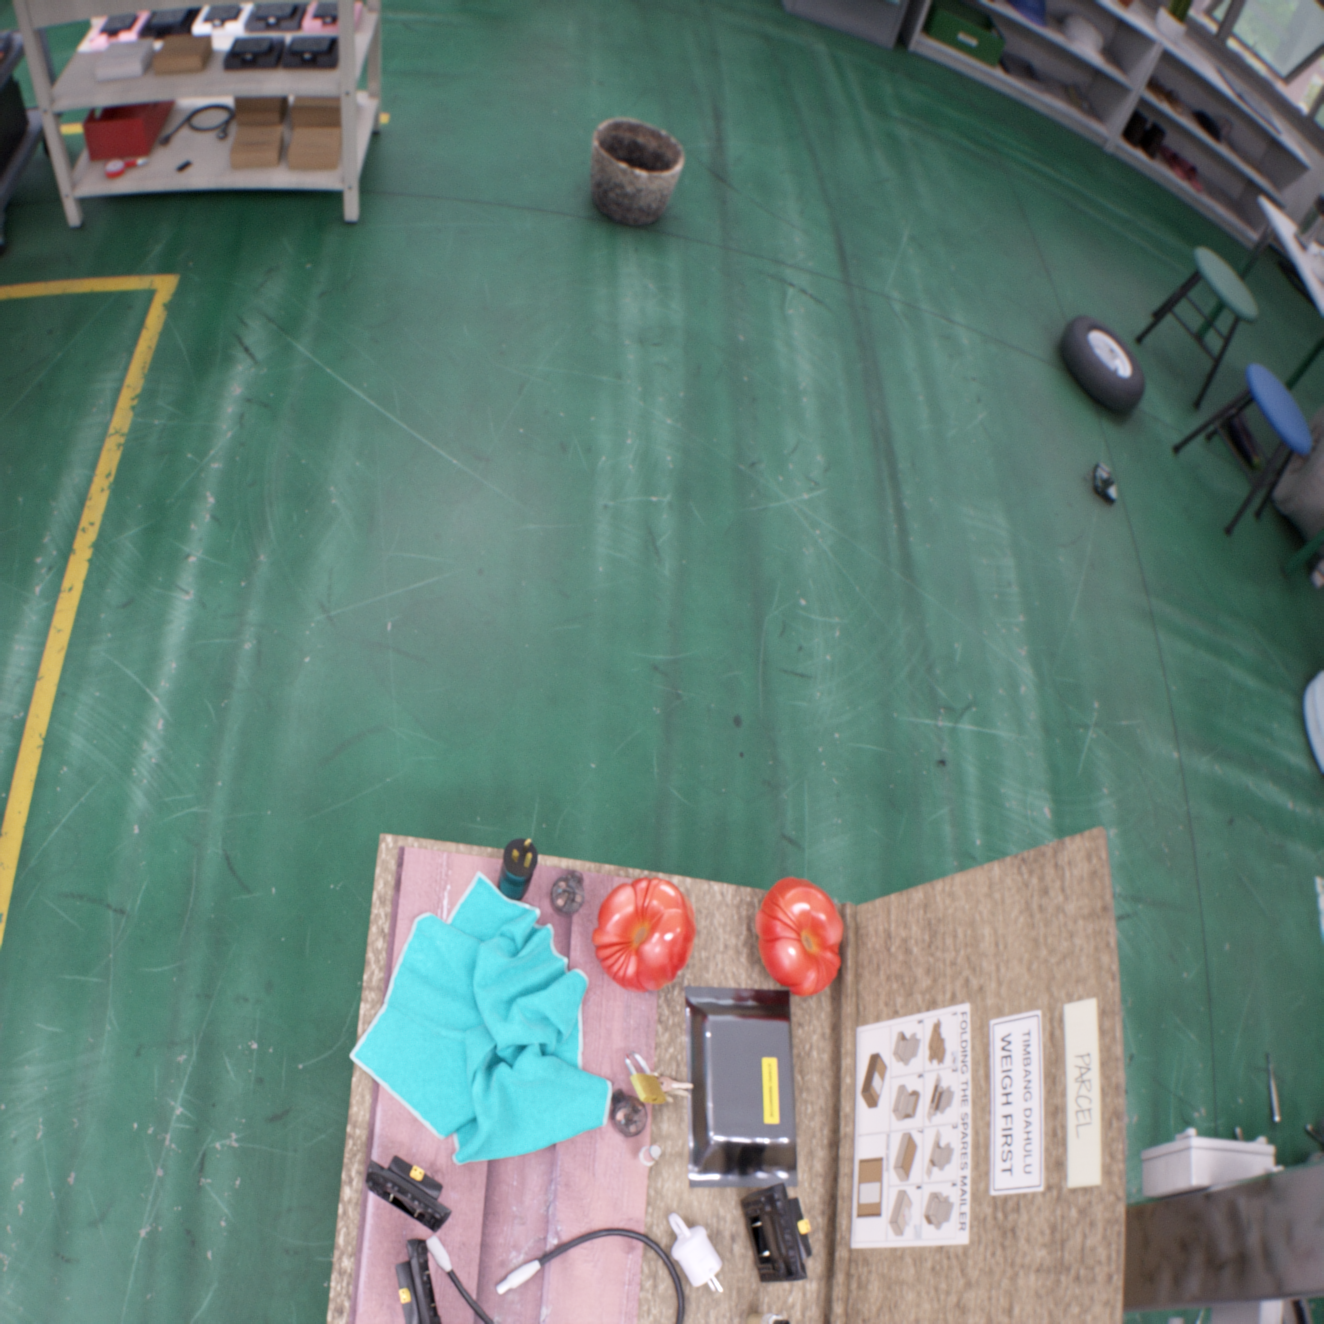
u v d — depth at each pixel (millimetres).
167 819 1946
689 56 2631
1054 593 2156
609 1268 1004
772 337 2288
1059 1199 780
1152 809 2038
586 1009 1059
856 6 2653
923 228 2469
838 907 1095
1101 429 2319
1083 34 2356
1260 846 2039
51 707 1993
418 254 2305
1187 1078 1897
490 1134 993
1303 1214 597
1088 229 2599
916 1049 961
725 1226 1018
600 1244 1009
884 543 2151
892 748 2031
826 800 1997
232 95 1940
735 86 2597
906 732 2041
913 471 2210
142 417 2163
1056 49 2651
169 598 2053
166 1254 1775
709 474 2167
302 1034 1865
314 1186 1809
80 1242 1773
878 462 2209
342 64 1850
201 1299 1760
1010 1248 817
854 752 2024
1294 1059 1918
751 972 1076
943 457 2230
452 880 1084
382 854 1091
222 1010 1870
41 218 2346
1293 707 2153
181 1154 1813
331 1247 1787
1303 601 2259
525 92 2515
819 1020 1067
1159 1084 1892
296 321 2239
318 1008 1876
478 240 2325
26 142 2226
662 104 2535
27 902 1904
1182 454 2340
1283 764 2104
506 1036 1007
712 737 2017
